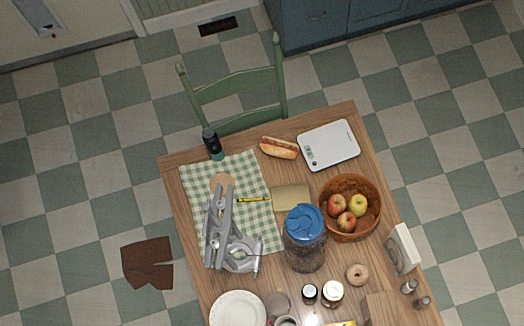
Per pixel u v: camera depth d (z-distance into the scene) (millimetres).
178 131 1886
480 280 1785
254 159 1049
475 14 2039
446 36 2012
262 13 2012
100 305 1729
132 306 1731
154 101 1911
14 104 1892
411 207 1841
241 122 1093
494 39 2014
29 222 1789
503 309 1764
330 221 1025
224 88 961
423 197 1851
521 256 1809
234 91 983
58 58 1939
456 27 2022
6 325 1704
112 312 1725
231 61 1959
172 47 1966
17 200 1806
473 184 1868
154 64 1947
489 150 1902
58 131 1872
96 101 1904
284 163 1053
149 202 1818
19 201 1806
